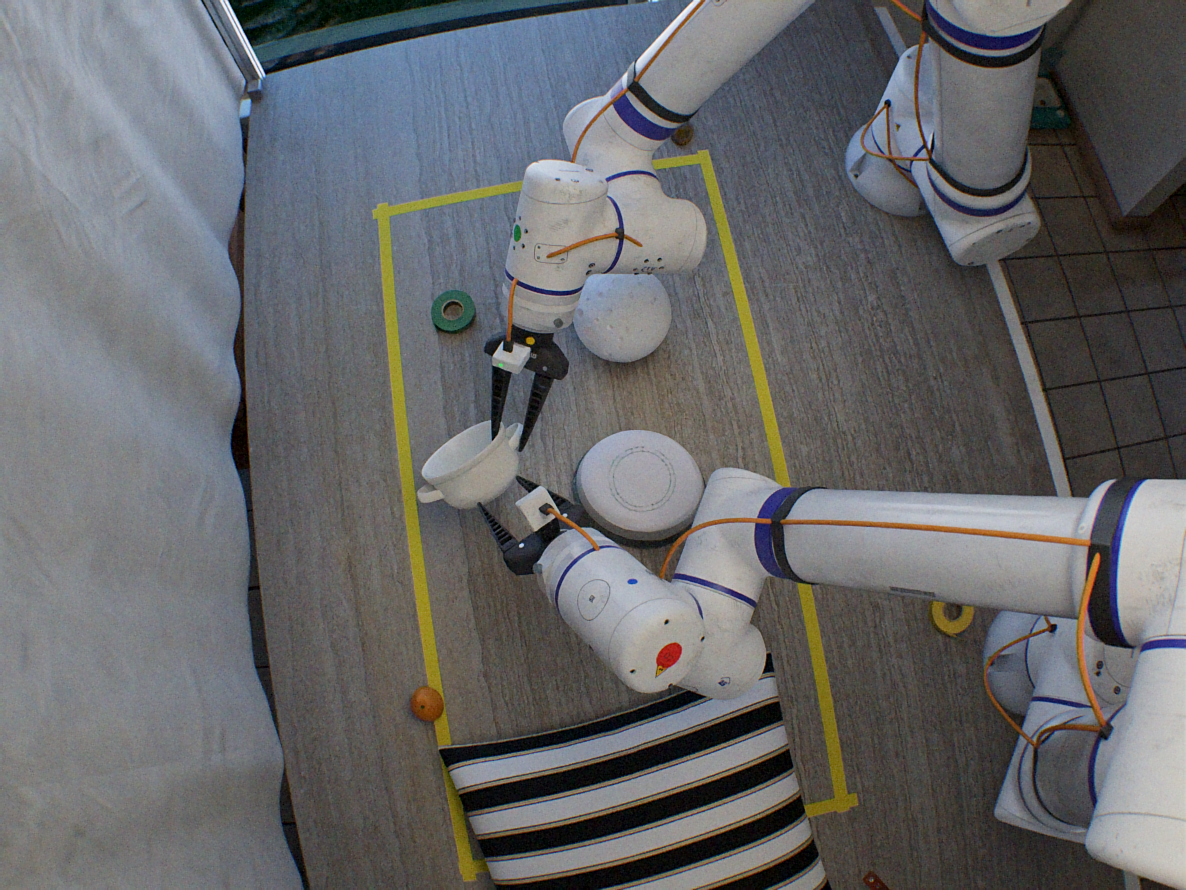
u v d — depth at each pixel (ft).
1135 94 6.452
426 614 3.968
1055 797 2.284
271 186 4.625
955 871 3.574
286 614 3.969
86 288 2.741
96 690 2.362
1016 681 3.610
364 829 3.687
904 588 2.301
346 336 4.355
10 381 2.152
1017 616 3.744
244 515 4.069
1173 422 6.781
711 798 3.328
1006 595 1.981
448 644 3.930
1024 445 4.153
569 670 3.894
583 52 4.843
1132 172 6.834
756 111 4.711
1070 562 1.780
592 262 3.212
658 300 3.941
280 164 4.666
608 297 3.883
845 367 4.276
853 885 3.581
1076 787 1.906
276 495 4.130
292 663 3.905
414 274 4.444
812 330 4.332
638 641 2.472
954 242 3.758
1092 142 7.380
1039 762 2.644
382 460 4.173
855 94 4.754
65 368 2.537
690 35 2.859
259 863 3.260
